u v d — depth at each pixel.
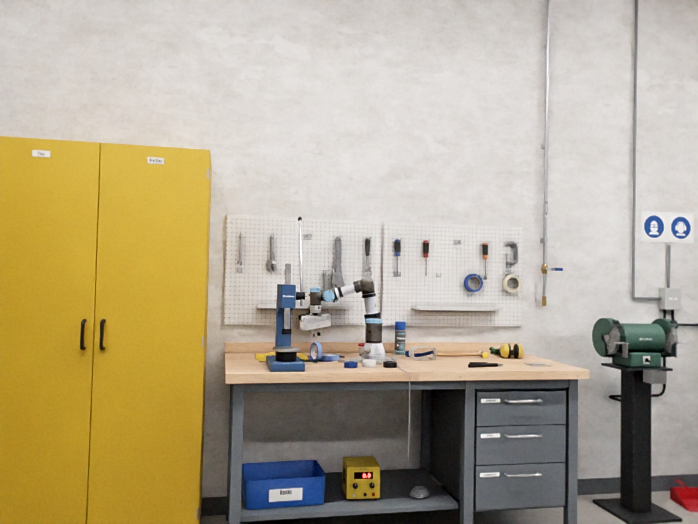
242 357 3.253
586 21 3.958
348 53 3.627
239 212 3.472
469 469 2.974
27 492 2.756
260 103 3.512
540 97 3.878
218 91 3.465
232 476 2.742
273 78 3.531
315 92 3.580
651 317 4.003
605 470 3.906
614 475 3.919
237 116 3.484
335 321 3.549
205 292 2.938
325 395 3.548
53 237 2.804
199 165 2.945
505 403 3.028
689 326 4.059
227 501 3.328
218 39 3.472
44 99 3.276
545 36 3.895
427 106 3.721
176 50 3.423
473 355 3.489
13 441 2.750
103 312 2.840
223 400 3.429
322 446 3.537
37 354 2.778
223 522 3.306
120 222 2.865
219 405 3.423
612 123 3.979
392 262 3.628
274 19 3.541
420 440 3.660
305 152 3.559
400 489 3.225
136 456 2.854
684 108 4.092
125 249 2.866
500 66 3.827
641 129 4.022
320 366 2.982
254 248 3.463
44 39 3.284
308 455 3.519
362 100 3.638
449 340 3.713
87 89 3.322
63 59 3.301
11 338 2.758
